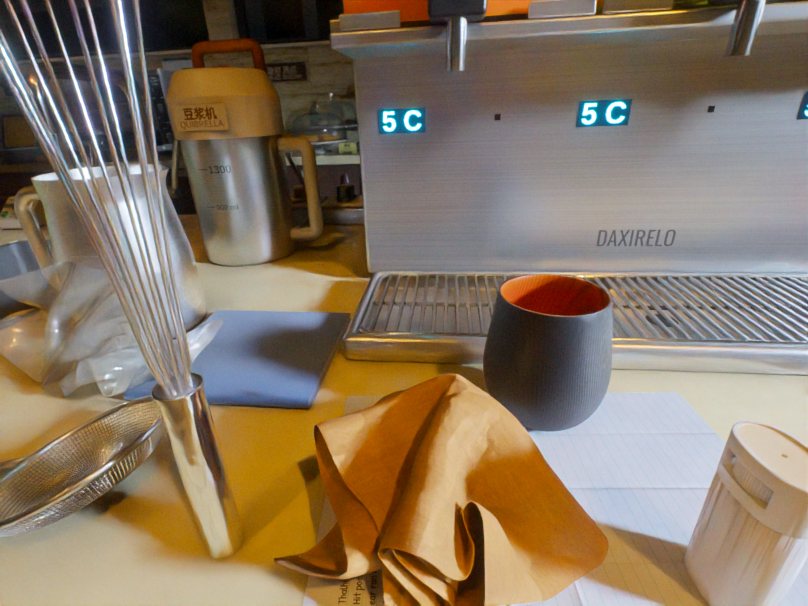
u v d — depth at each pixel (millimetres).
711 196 450
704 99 414
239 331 419
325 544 210
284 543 222
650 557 207
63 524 237
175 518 238
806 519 148
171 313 162
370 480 203
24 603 199
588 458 266
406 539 162
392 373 359
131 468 228
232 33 2538
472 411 210
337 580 203
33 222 424
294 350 382
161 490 256
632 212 467
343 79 2569
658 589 194
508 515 211
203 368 362
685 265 484
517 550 207
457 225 496
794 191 439
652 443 275
